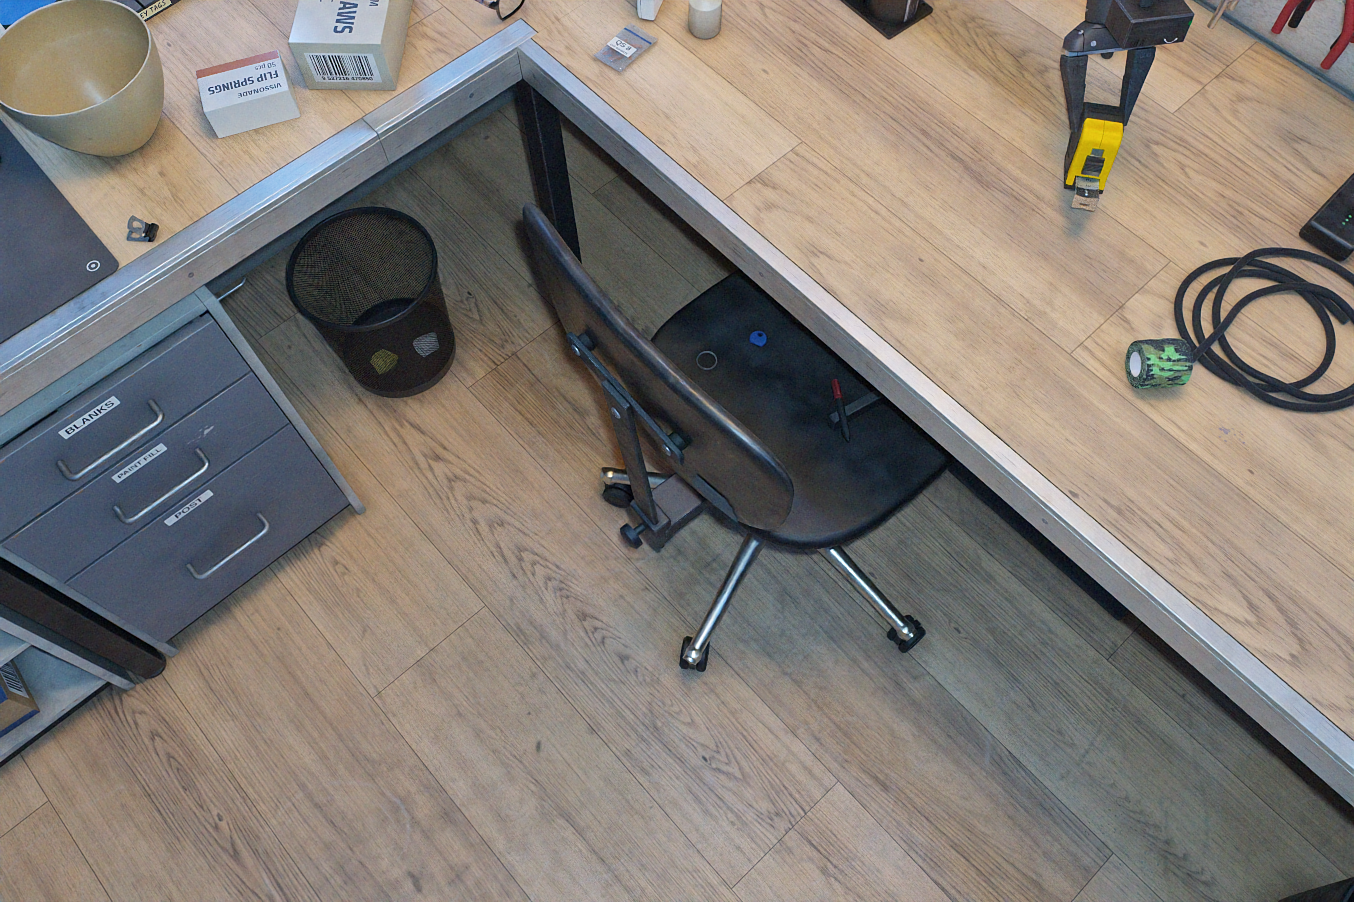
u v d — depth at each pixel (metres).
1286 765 1.755
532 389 2.071
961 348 1.154
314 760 1.764
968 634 1.854
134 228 1.205
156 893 1.675
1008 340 1.158
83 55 1.273
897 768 1.755
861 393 1.491
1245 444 1.101
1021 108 1.304
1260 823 1.715
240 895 1.674
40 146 1.283
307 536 1.936
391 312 2.146
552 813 1.726
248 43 1.356
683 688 1.814
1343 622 1.018
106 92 1.300
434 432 2.031
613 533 1.939
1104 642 1.847
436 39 1.358
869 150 1.275
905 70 1.332
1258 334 1.160
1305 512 1.068
